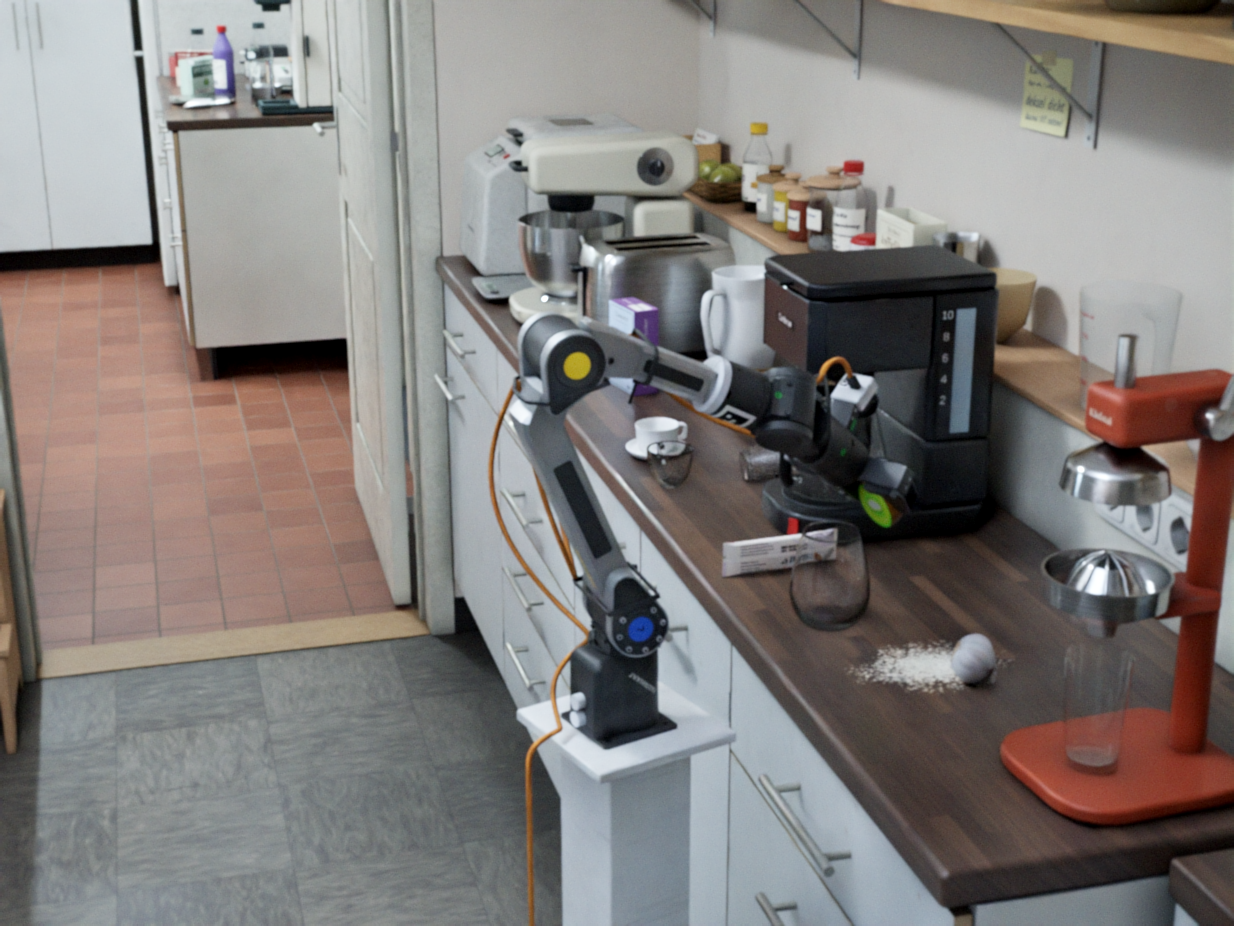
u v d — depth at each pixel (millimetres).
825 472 1848
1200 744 1671
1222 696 1830
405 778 3502
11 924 3034
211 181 5968
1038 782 1623
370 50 3871
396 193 5882
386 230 4001
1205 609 1606
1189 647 1642
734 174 3505
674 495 2409
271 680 3921
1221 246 2069
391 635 4135
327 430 5633
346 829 3319
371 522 4702
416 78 3737
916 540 2248
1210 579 1616
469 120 3800
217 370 6170
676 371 1717
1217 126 2058
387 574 4404
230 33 7100
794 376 1782
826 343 2130
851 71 3077
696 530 2283
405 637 4132
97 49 7568
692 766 2286
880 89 2965
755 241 3214
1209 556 1609
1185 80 2112
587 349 1651
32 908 3079
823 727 1771
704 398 1737
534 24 3773
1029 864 1534
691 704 1876
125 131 7699
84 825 3340
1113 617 1548
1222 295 2076
